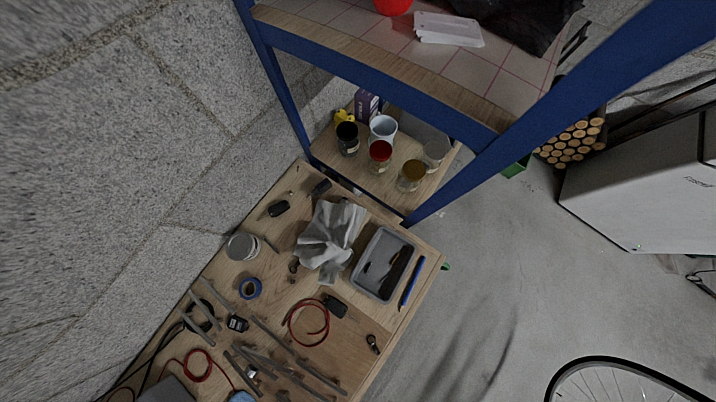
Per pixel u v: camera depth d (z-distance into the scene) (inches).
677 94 37.34
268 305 19.19
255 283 19.14
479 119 7.24
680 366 45.12
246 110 14.21
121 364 15.62
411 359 46.88
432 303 51.10
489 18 9.35
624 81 3.66
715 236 37.33
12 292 7.79
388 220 22.02
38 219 7.18
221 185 16.21
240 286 19.02
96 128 7.30
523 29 8.55
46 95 5.89
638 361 45.30
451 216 58.55
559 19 9.07
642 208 41.46
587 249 55.29
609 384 43.70
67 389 12.57
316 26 9.02
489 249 55.52
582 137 49.16
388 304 19.36
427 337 48.50
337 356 17.79
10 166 6.10
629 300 50.25
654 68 3.31
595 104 4.31
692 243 40.64
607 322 48.48
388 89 8.61
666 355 45.81
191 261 17.74
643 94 40.01
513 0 9.97
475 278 53.04
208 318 17.43
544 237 56.57
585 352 46.21
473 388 44.43
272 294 19.52
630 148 42.56
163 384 15.10
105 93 6.98
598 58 3.65
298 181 23.40
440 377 45.45
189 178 13.14
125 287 12.50
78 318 10.63
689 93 35.21
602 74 3.80
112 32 6.33
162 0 6.91
